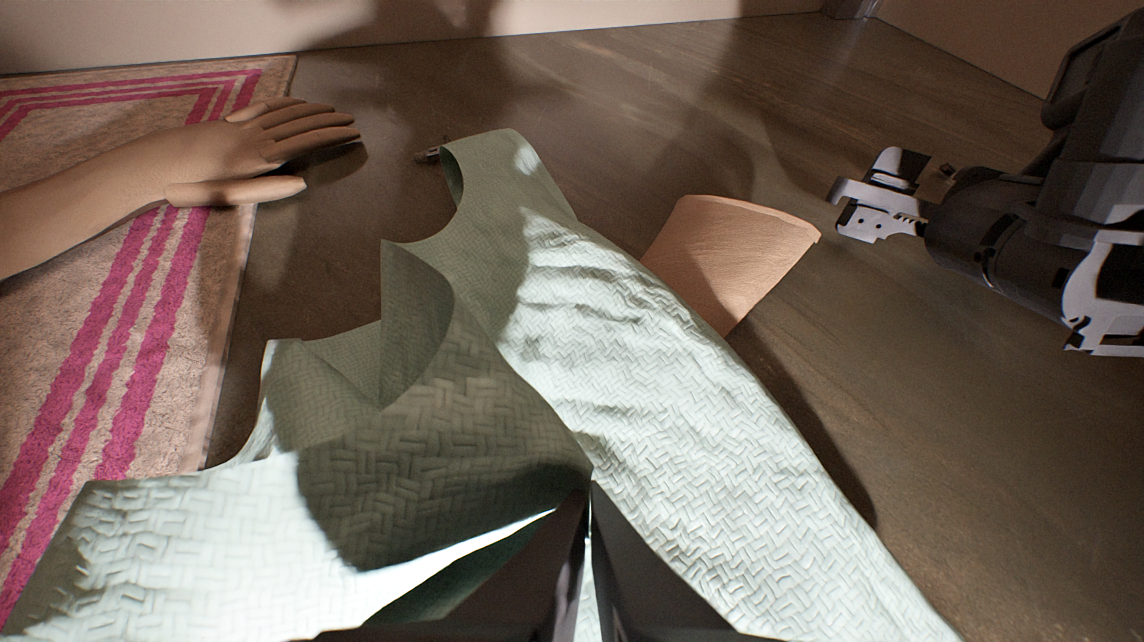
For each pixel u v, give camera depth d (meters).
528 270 0.207
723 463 0.139
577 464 0.102
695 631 0.055
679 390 0.154
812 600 0.118
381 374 0.163
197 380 0.214
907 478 0.200
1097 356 0.249
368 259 0.277
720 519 0.132
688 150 0.374
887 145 0.392
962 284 0.282
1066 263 0.154
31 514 0.174
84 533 0.088
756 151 0.377
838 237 0.308
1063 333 0.259
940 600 0.170
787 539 0.126
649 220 0.312
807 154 0.377
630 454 0.150
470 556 0.129
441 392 0.090
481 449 0.091
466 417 0.091
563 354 0.183
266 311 0.248
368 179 0.331
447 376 0.092
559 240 0.207
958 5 0.520
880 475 0.200
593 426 0.162
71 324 0.233
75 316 0.236
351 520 0.085
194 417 0.202
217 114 0.377
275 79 0.422
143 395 0.208
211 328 0.234
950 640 0.125
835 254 0.296
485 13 0.499
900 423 0.218
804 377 0.233
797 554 0.123
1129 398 0.232
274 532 0.082
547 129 0.388
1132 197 0.135
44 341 0.225
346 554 0.085
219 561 0.080
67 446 0.191
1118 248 0.144
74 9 0.395
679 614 0.061
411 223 0.300
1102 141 0.141
